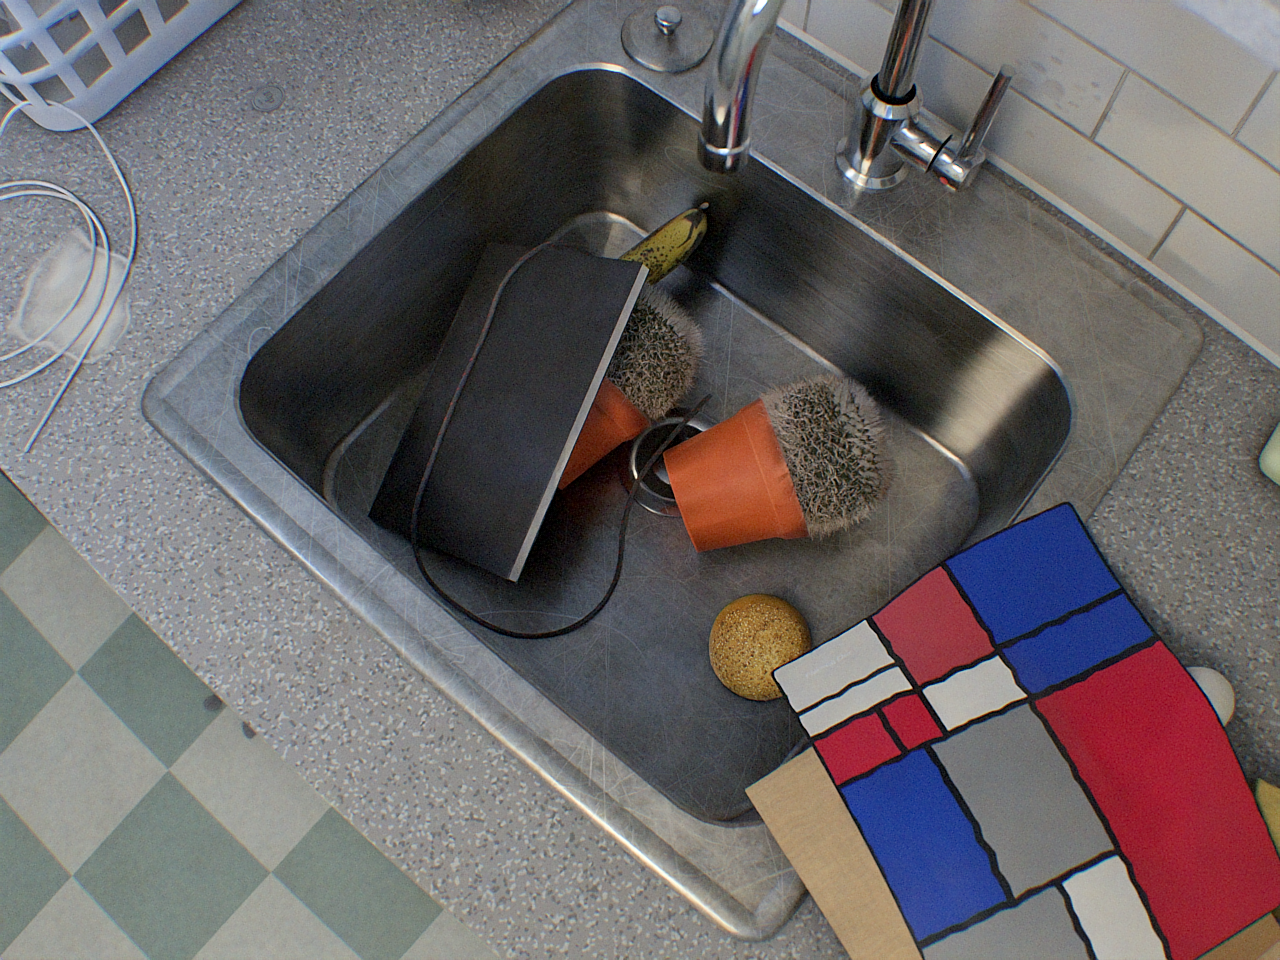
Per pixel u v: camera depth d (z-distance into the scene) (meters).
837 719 0.689
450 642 0.709
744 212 0.901
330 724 0.691
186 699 1.597
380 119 0.853
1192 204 0.741
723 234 0.942
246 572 0.725
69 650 1.618
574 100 0.899
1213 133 0.684
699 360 0.972
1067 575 0.722
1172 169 0.731
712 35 0.876
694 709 0.867
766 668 0.844
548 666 0.878
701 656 0.882
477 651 0.707
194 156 0.841
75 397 0.768
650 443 0.944
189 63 0.875
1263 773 0.683
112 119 0.855
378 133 0.848
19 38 0.722
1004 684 0.682
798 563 0.909
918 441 0.947
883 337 0.897
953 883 0.617
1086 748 0.656
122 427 0.760
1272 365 0.788
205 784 1.554
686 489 0.844
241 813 1.541
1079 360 0.783
